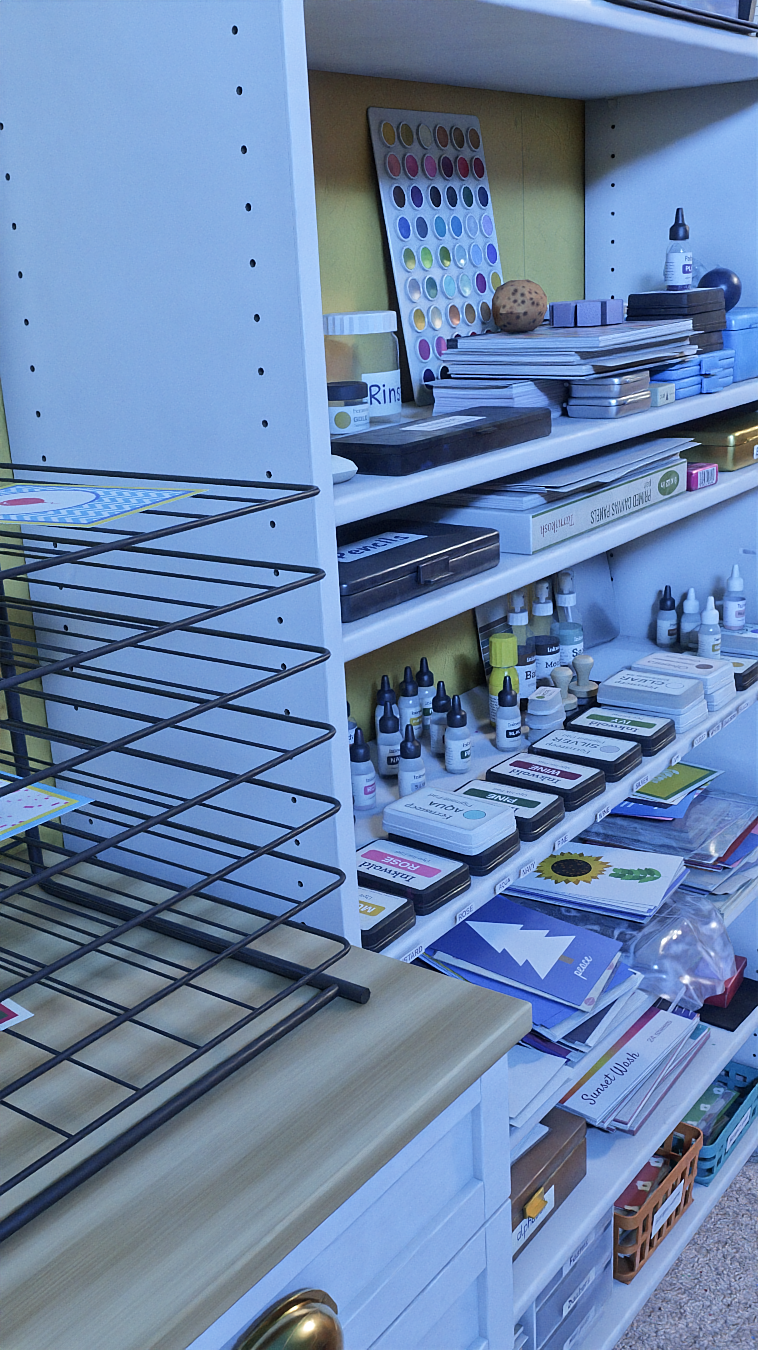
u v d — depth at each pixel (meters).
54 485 0.757
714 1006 1.720
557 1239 1.339
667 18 1.121
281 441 0.839
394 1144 0.699
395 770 1.312
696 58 1.260
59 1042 0.788
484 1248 0.834
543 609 1.494
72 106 0.864
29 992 0.844
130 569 0.752
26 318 0.946
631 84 1.444
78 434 0.948
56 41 0.856
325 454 0.837
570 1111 1.438
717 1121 1.772
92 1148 0.691
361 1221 0.728
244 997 0.825
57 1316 0.582
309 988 0.831
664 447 1.261
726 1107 1.780
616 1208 1.577
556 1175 1.365
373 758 1.374
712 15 1.165
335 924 0.933
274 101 0.770
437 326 1.355
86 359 0.922
